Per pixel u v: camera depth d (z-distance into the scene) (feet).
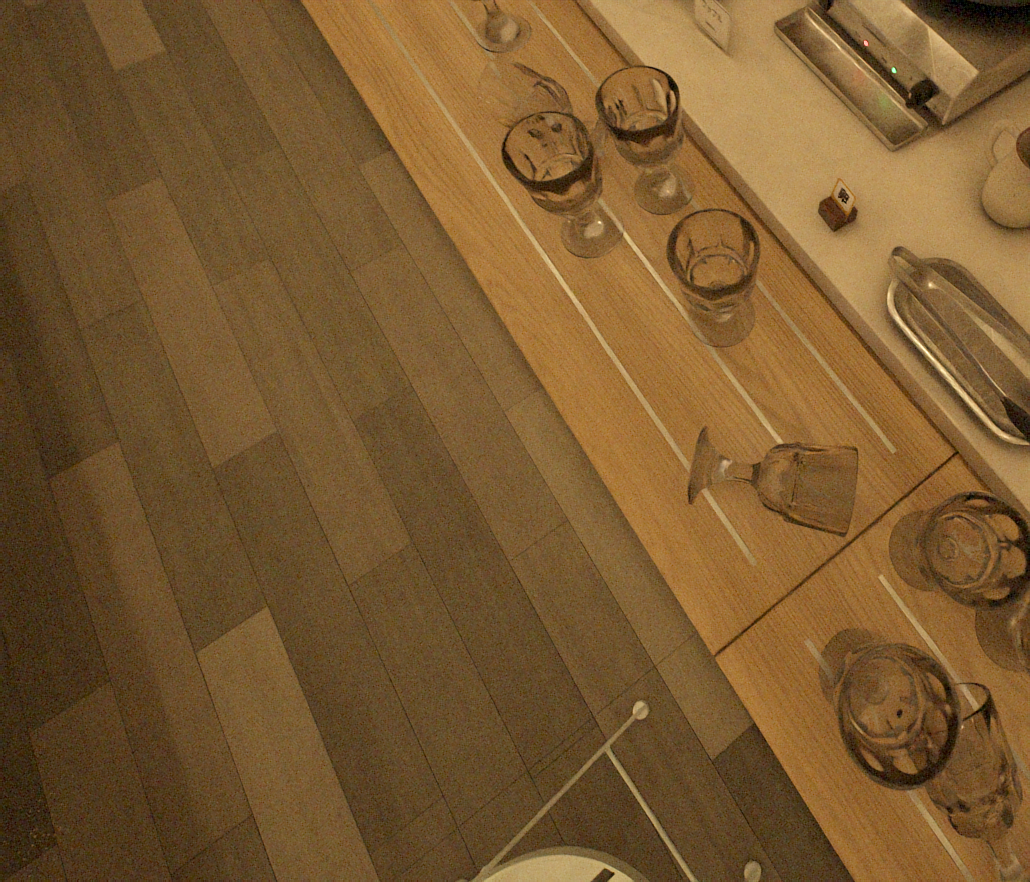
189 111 5.451
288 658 3.854
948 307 1.884
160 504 4.175
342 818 3.554
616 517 4.258
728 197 2.210
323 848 3.498
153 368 4.538
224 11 5.924
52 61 5.608
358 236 5.032
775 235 2.155
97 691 3.747
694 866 3.532
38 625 3.870
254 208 5.095
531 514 4.244
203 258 4.900
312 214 5.095
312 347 4.649
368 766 3.654
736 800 3.660
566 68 2.415
